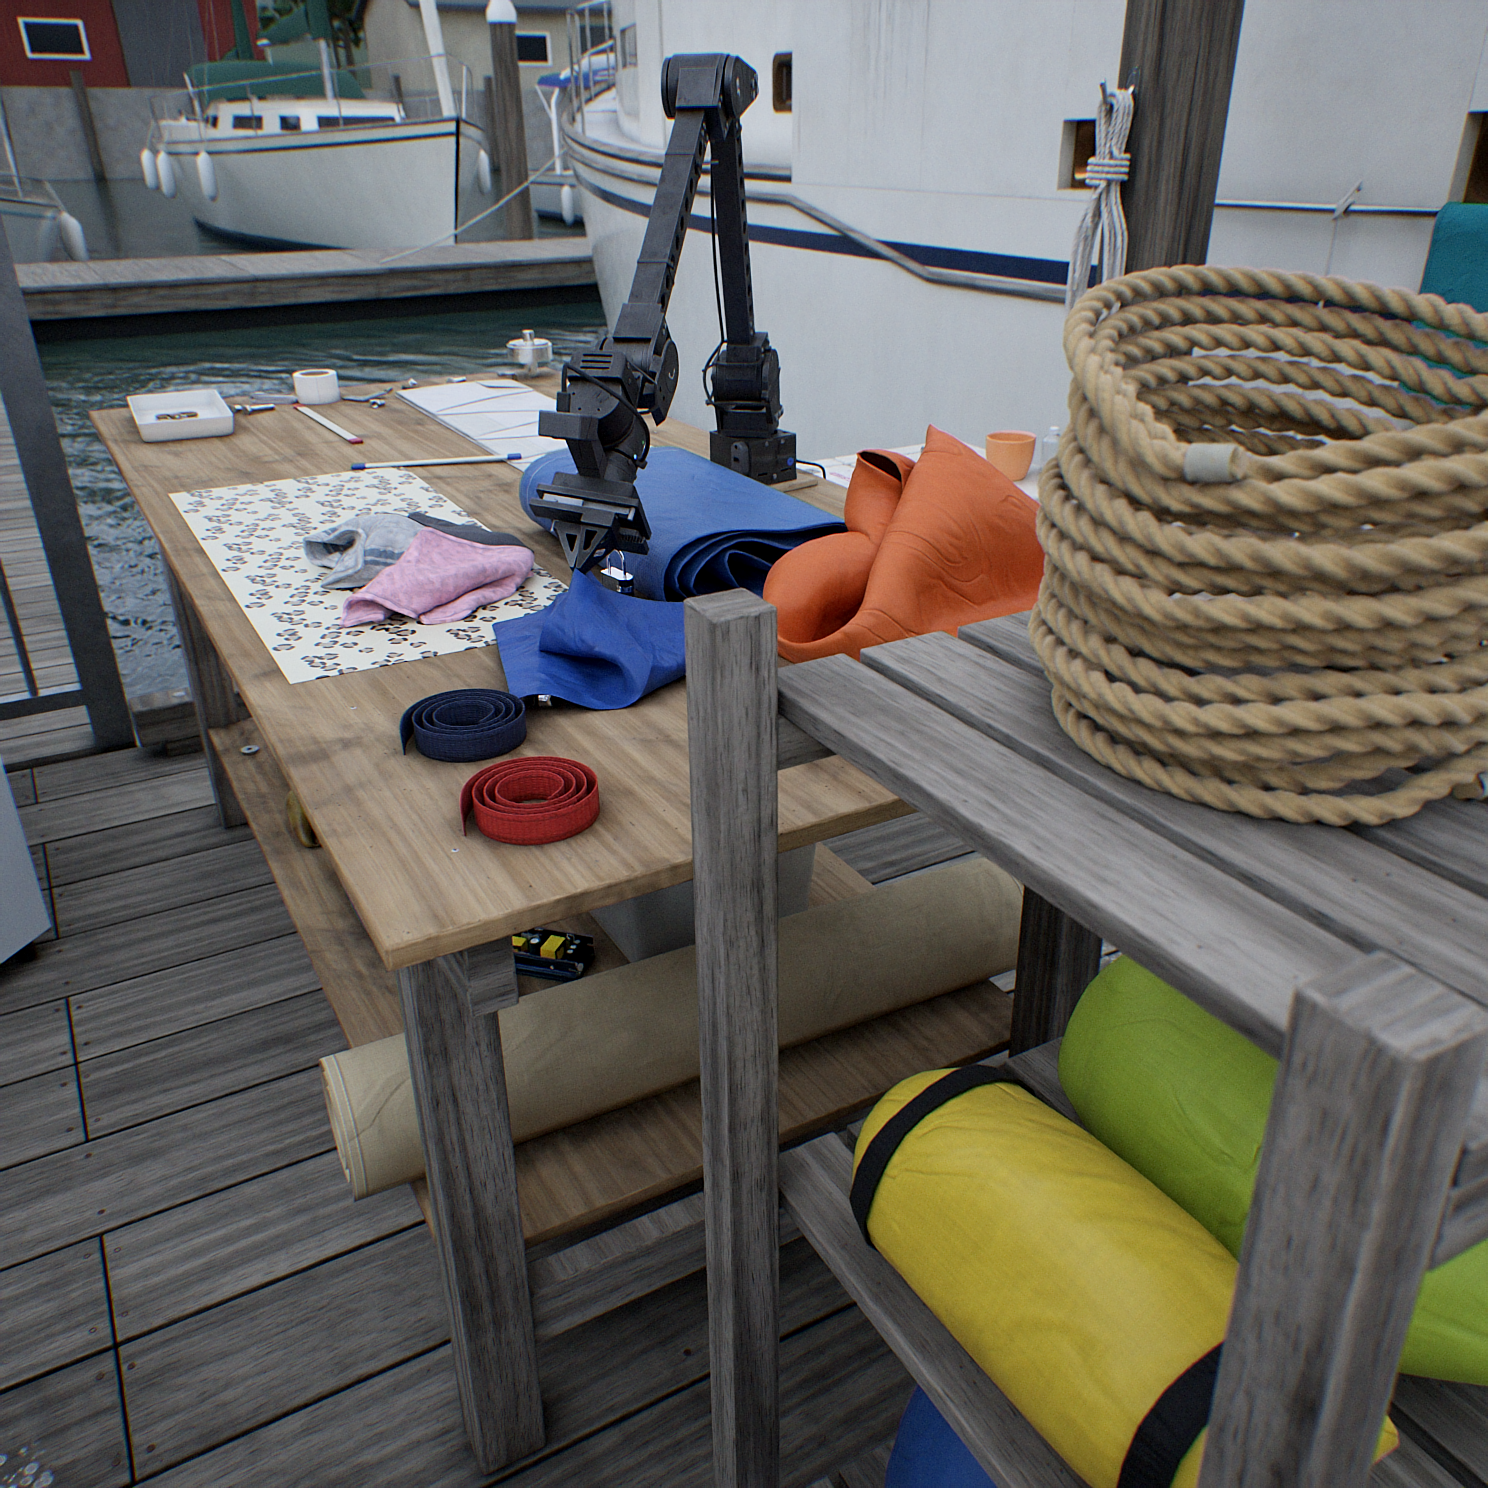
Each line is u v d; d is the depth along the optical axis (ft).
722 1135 3.109
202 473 6.556
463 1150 3.864
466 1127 3.836
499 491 6.187
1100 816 2.186
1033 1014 5.146
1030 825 2.162
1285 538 2.006
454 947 2.870
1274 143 11.006
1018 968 5.163
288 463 6.732
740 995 2.924
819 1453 4.508
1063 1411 2.476
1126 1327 2.452
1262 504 1.957
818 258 17.193
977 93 13.943
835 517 4.754
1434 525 1.974
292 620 4.615
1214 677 2.117
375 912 2.913
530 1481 4.437
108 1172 5.764
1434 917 1.905
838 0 15.666
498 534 5.214
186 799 8.892
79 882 7.950
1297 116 10.774
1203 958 1.819
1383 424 2.512
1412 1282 1.541
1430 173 9.933
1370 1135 1.395
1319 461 1.941
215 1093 6.206
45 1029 6.674
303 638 4.453
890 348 16.248
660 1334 4.947
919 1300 2.985
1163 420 2.601
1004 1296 2.641
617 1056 4.830
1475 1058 1.397
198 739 9.530
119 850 8.291
